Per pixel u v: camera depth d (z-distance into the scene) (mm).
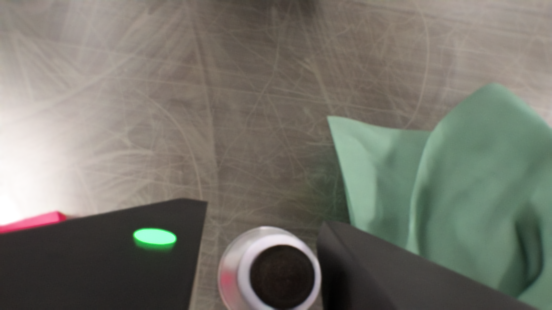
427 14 219
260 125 197
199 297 176
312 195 191
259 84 202
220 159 192
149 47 203
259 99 200
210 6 211
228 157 192
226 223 185
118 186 185
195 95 198
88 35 202
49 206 181
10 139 187
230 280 56
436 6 221
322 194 191
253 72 204
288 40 209
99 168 186
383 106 204
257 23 210
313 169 194
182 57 203
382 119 203
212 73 202
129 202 184
